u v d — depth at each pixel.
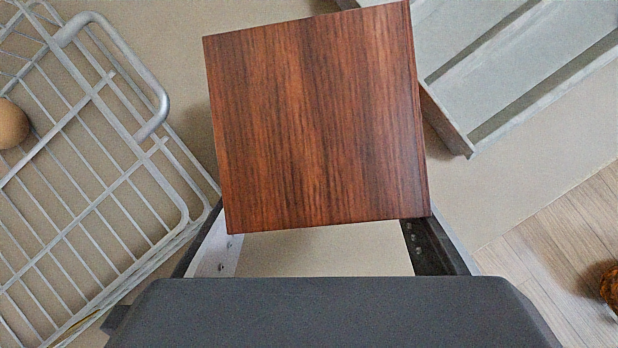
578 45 0.149
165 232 0.193
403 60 0.089
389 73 0.090
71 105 0.197
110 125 0.194
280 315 0.053
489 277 0.058
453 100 0.157
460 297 0.054
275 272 0.186
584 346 0.912
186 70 0.186
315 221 0.095
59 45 0.144
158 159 0.191
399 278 0.058
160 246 0.139
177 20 0.185
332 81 0.092
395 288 0.056
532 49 0.152
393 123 0.090
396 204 0.091
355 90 0.091
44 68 0.198
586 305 0.906
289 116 0.094
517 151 0.166
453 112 0.158
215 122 0.097
